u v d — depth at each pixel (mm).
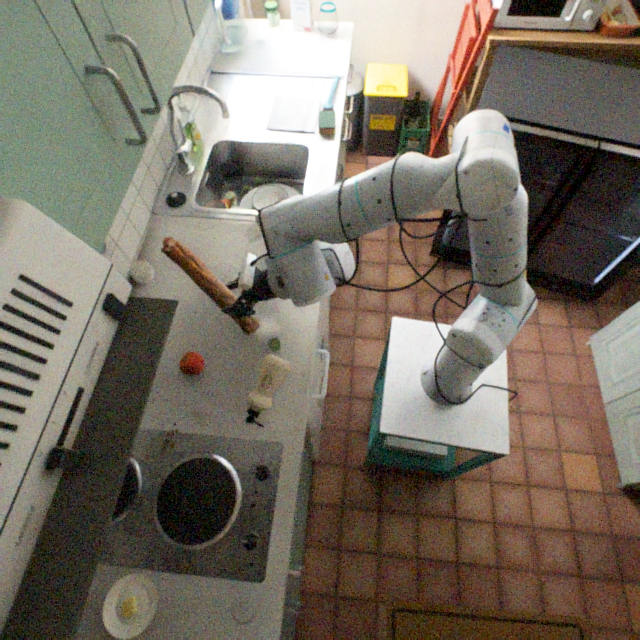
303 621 1541
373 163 2692
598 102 1561
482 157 581
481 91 2103
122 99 547
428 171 634
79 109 509
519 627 1517
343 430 1875
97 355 359
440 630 1517
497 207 623
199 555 869
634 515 1692
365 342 2083
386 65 2433
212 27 1714
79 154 515
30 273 302
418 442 1603
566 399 1927
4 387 278
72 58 490
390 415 1193
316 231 746
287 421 1006
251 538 866
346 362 2033
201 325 1135
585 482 1755
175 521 890
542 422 1878
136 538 886
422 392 1224
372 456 1563
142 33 635
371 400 1940
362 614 1548
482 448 1145
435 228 2426
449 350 994
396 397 1218
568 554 1630
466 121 680
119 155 599
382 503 1728
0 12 391
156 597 827
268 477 937
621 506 1709
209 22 1678
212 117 1566
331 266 876
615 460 1795
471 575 1602
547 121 1515
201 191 1422
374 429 1729
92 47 524
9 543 277
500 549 1642
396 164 660
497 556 1631
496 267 790
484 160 578
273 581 849
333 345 2078
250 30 1837
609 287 2007
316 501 1736
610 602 1554
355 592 1581
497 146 595
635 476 1616
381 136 2569
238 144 1514
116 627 807
